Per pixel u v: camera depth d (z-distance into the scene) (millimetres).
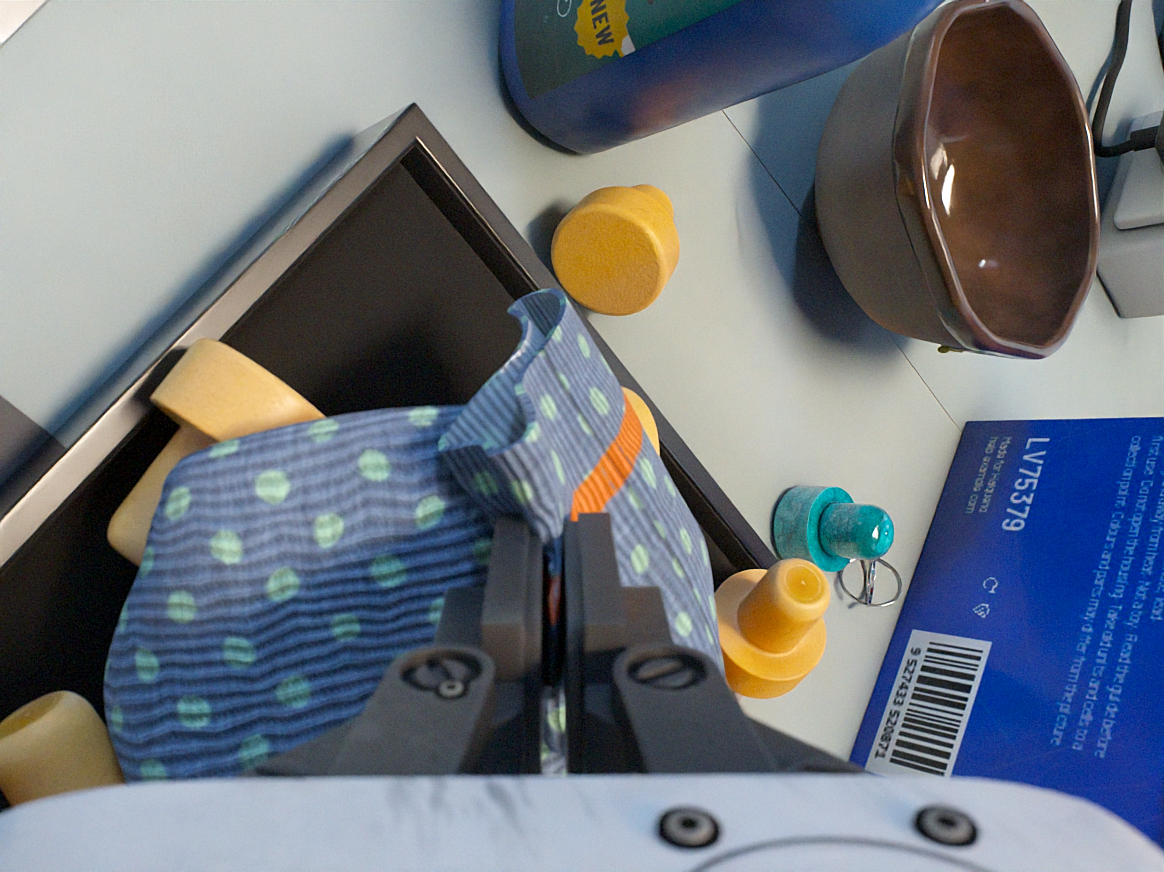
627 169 304
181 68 219
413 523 156
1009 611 360
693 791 77
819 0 198
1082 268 361
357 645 154
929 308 310
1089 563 350
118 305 210
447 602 137
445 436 156
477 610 135
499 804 75
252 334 203
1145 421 367
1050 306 357
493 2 273
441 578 157
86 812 74
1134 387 542
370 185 215
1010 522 382
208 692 151
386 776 90
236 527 153
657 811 74
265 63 231
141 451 189
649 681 110
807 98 361
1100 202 519
